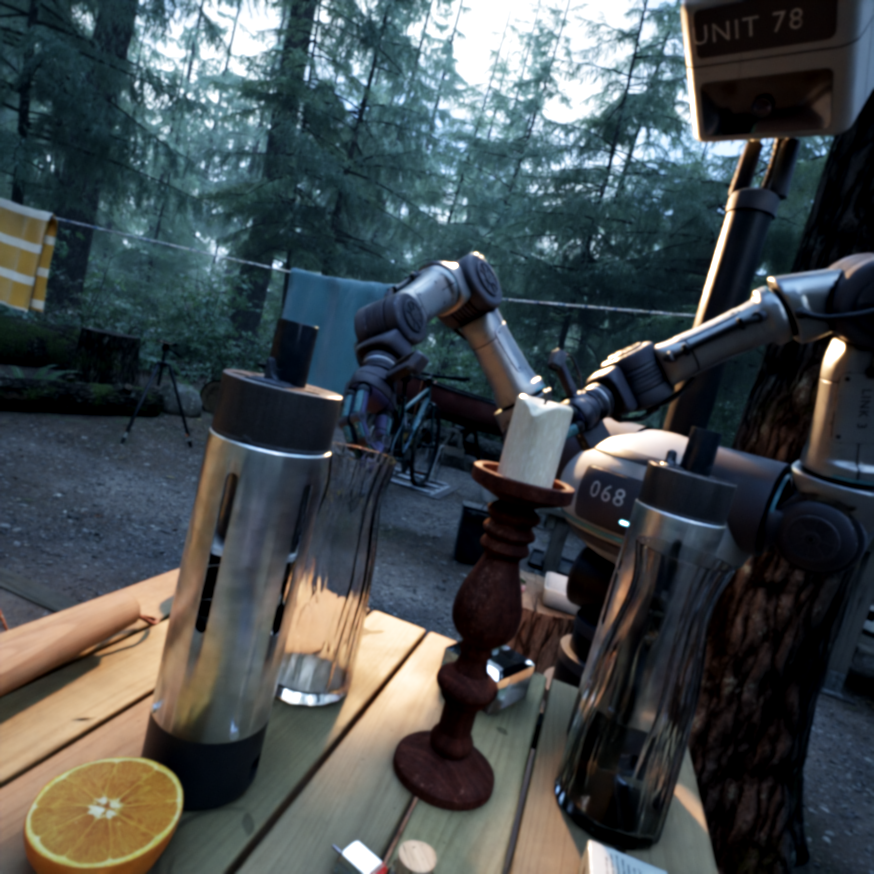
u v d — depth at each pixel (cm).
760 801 139.8
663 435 74.9
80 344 544.5
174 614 34.7
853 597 270.7
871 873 155.8
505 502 40.8
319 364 188.6
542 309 1140.3
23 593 183.6
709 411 77.0
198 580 33.5
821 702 260.5
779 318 57.4
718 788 142.6
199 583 33.4
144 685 45.3
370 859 33.1
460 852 37.2
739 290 74.8
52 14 942.8
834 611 139.2
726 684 142.2
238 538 32.8
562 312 1248.8
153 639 51.7
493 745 49.0
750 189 73.7
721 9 64.8
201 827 34.2
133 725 40.9
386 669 56.6
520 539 40.3
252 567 33.3
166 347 408.8
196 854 32.4
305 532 35.2
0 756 35.5
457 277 77.9
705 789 142.9
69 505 265.5
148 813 30.4
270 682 36.3
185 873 31.2
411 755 43.2
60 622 42.5
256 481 32.5
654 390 62.8
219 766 35.0
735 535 66.8
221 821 35.0
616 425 78.4
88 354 541.0
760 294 58.8
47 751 36.9
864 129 136.8
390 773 42.6
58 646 41.0
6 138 764.6
